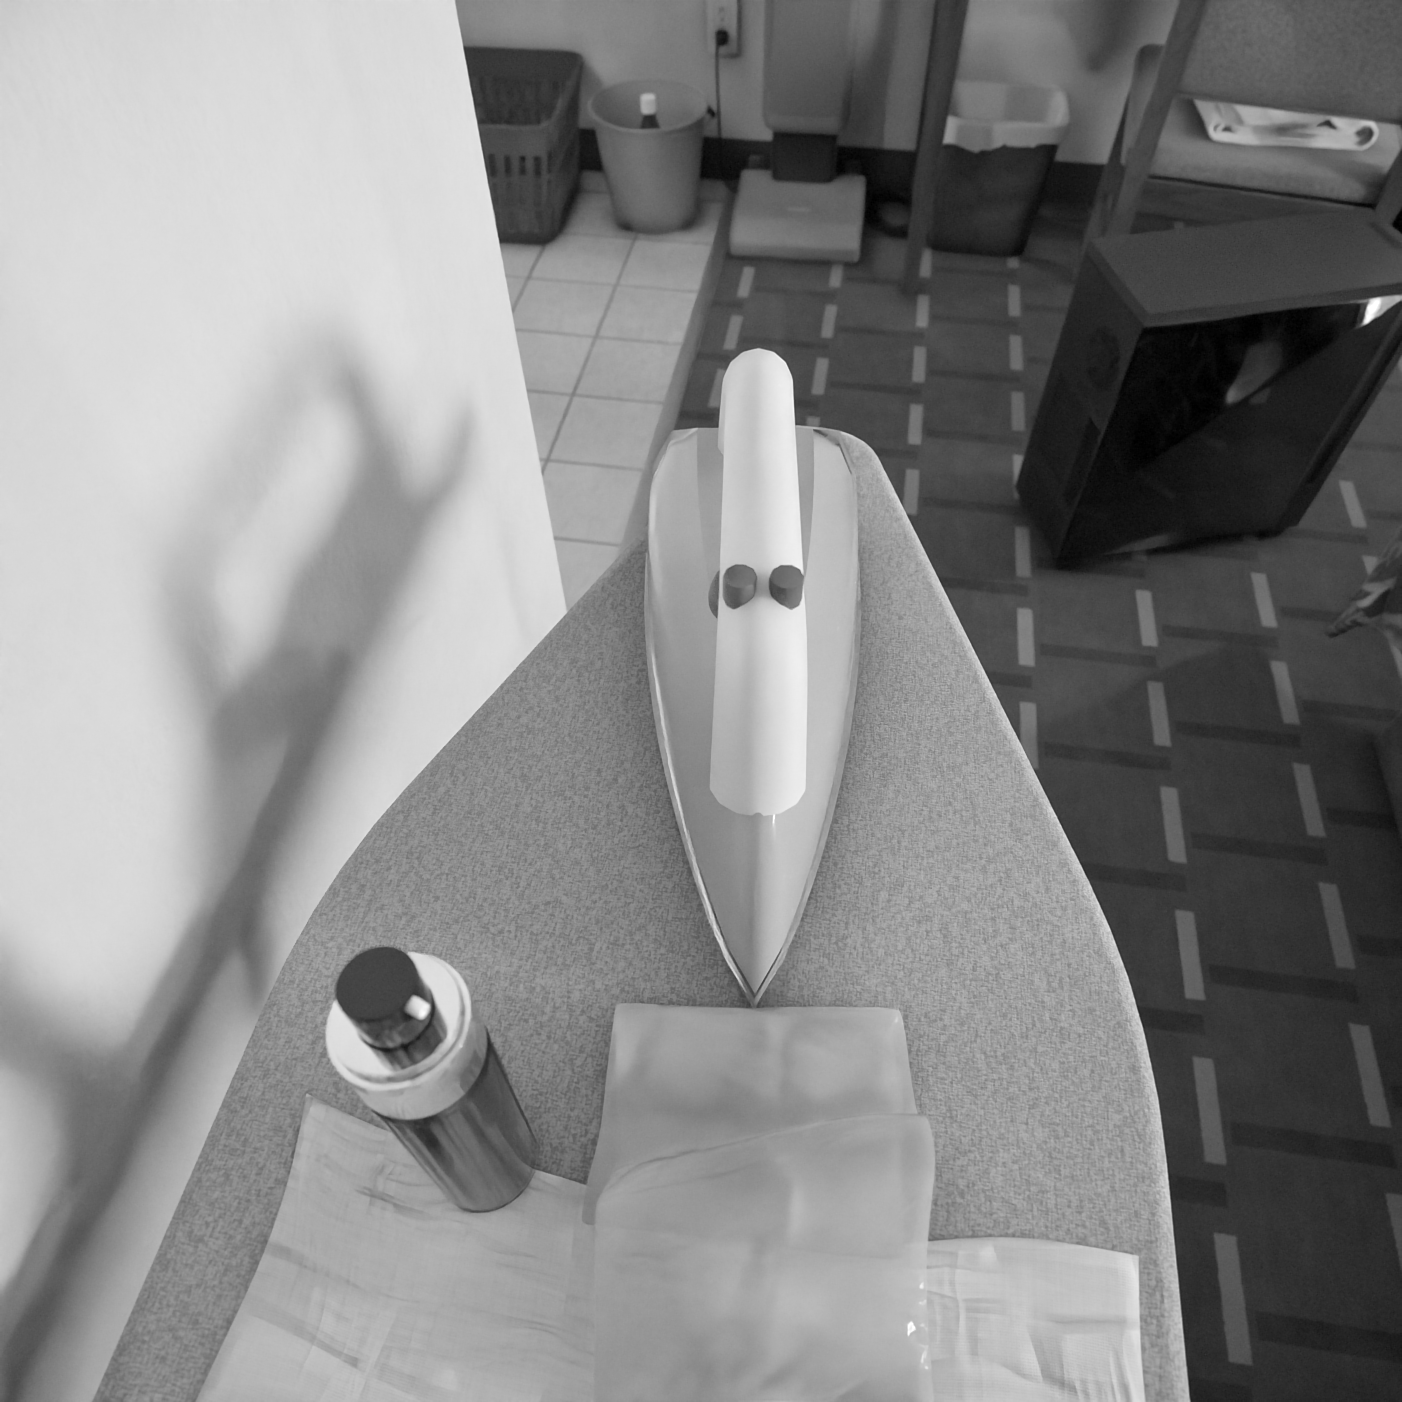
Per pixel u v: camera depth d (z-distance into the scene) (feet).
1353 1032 4.124
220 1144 1.222
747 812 1.245
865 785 1.529
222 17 1.275
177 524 1.310
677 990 1.337
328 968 1.357
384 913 1.405
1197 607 5.539
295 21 1.431
